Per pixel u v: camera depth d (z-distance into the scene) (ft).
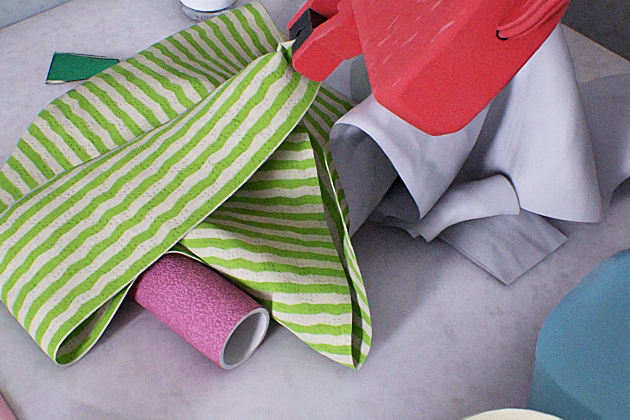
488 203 1.560
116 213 1.430
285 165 1.552
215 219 1.441
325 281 1.427
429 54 1.097
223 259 1.412
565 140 1.528
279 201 1.535
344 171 1.459
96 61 1.908
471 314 1.514
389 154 1.382
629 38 2.102
